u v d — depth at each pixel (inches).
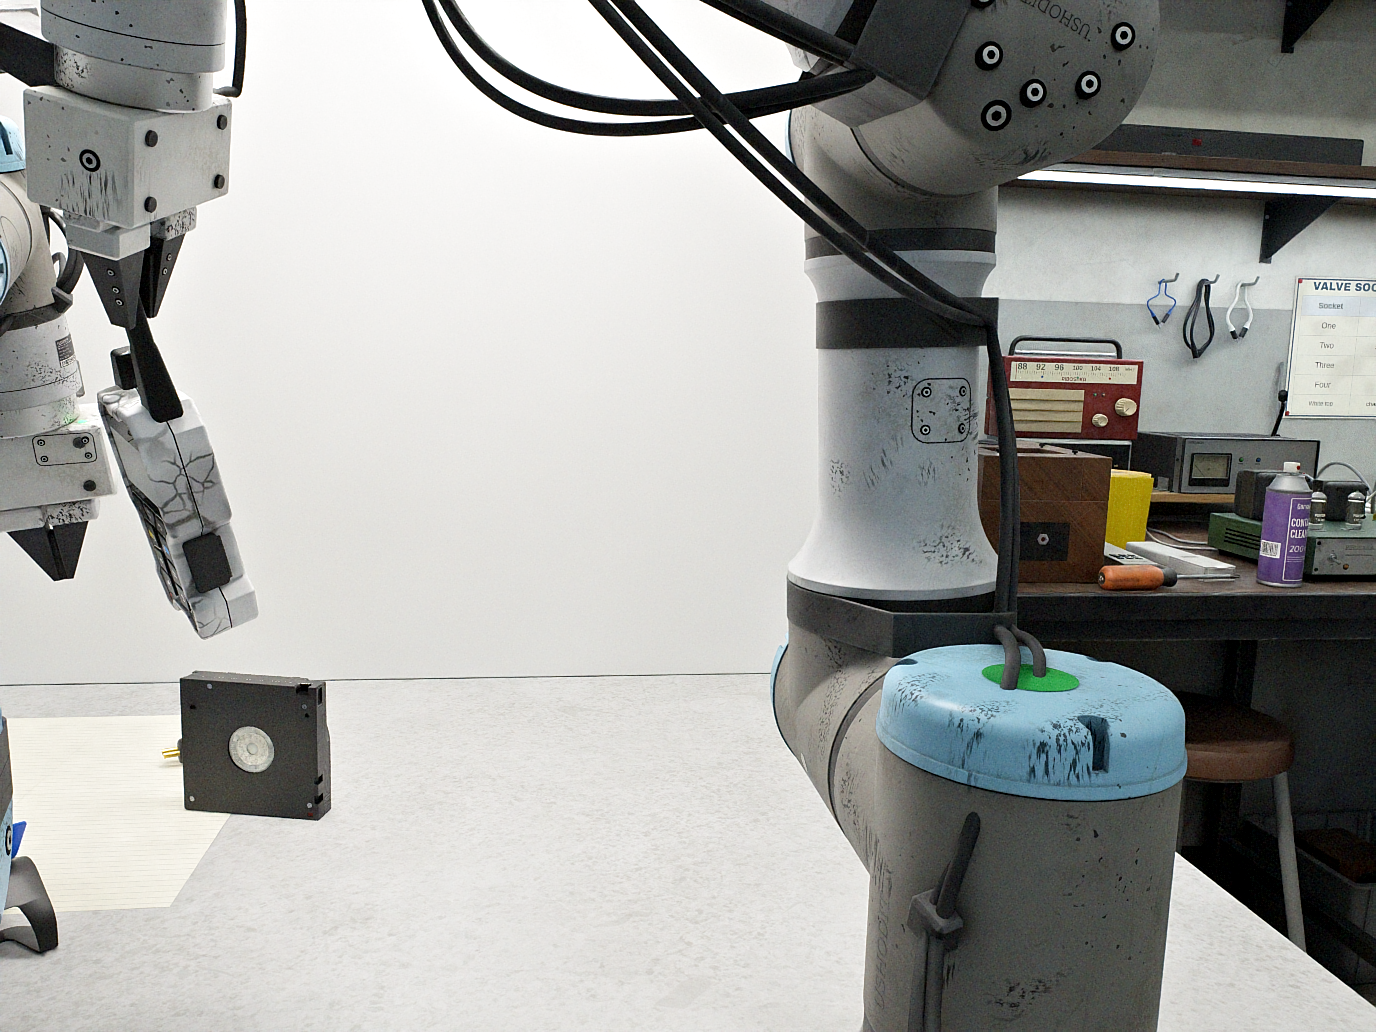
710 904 26.92
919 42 11.30
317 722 30.58
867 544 16.17
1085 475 53.78
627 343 43.84
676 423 44.63
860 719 14.75
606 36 41.93
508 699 42.35
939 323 15.64
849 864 29.27
